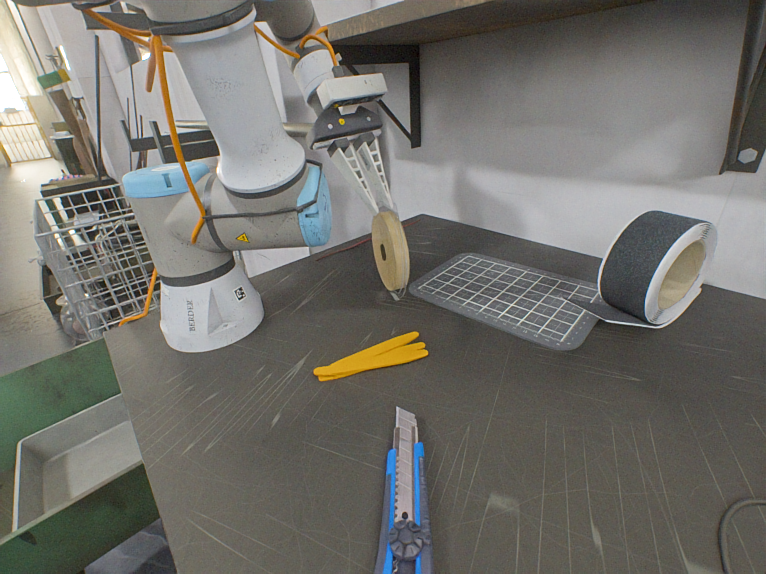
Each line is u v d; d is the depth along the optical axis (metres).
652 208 0.529
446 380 0.372
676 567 0.220
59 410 0.994
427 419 0.331
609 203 0.570
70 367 1.001
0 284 2.690
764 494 0.253
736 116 0.374
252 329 0.476
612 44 0.498
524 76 0.599
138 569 0.961
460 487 0.273
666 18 0.449
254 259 1.207
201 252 0.416
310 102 0.497
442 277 0.563
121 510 0.705
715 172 0.465
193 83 0.285
